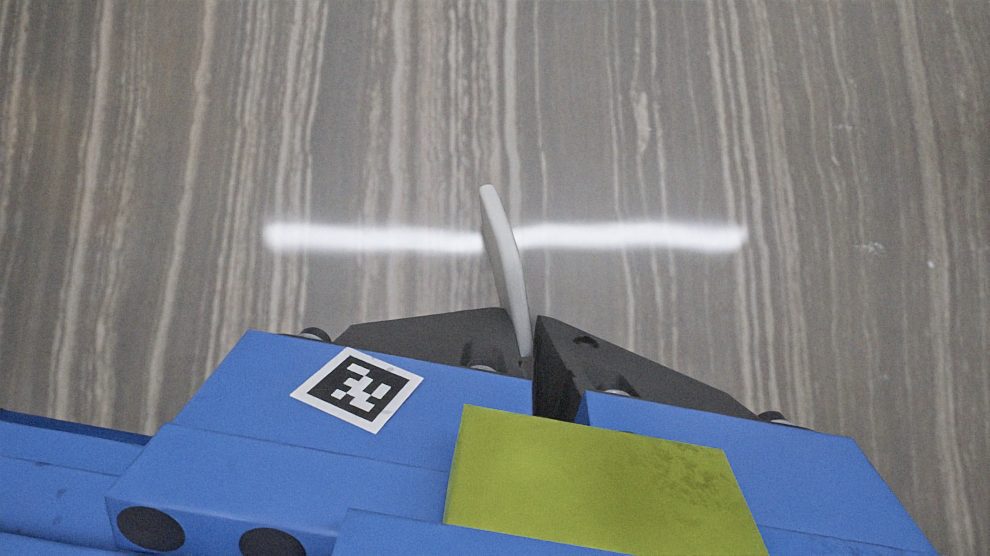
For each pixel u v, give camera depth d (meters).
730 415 0.086
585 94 0.174
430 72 0.175
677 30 0.178
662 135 0.173
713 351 0.163
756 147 0.173
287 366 0.072
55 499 0.059
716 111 0.174
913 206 0.171
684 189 0.170
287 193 0.168
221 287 0.163
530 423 0.055
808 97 0.176
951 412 0.162
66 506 0.059
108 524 0.058
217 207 0.167
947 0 0.182
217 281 0.164
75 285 0.163
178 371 0.160
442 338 0.100
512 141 0.172
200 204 0.167
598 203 0.169
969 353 0.165
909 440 0.161
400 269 0.165
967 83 0.177
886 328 0.165
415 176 0.169
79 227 0.165
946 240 0.170
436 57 0.175
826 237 0.169
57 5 0.176
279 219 0.167
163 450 0.056
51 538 0.055
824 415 0.161
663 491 0.050
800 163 0.172
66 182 0.167
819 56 0.178
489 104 0.173
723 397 0.097
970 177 0.173
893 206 0.171
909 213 0.171
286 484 0.055
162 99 0.172
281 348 0.076
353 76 0.174
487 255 0.166
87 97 0.171
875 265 0.168
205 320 0.162
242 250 0.165
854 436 0.160
